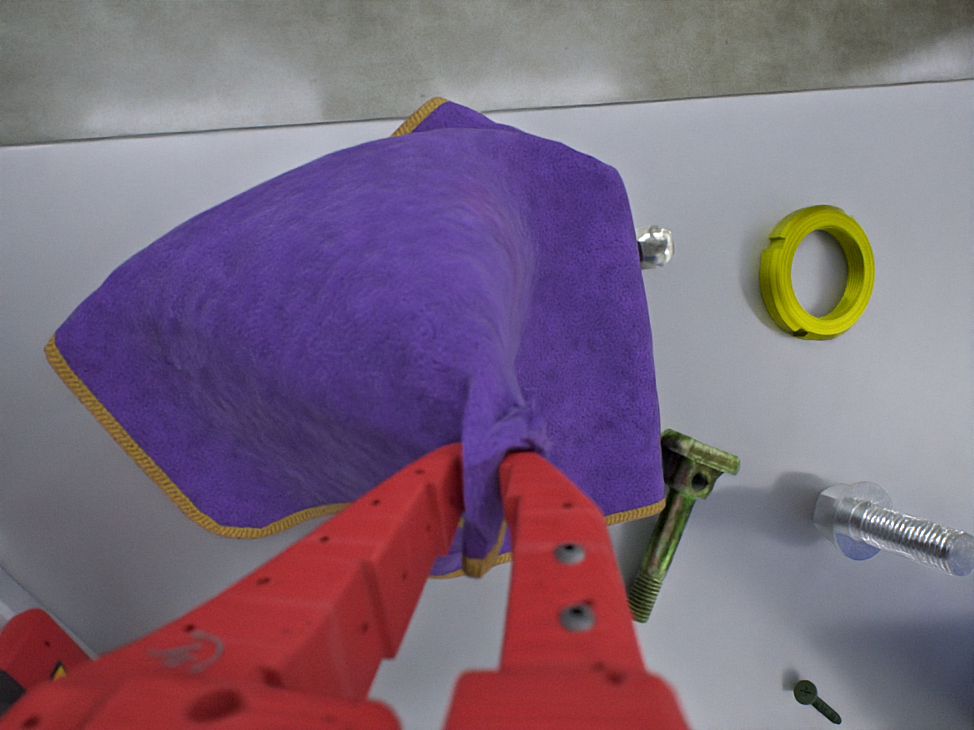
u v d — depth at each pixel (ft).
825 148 0.896
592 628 0.237
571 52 3.410
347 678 0.273
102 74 2.728
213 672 0.222
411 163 0.604
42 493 0.618
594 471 0.792
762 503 0.901
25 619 0.470
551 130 0.763
